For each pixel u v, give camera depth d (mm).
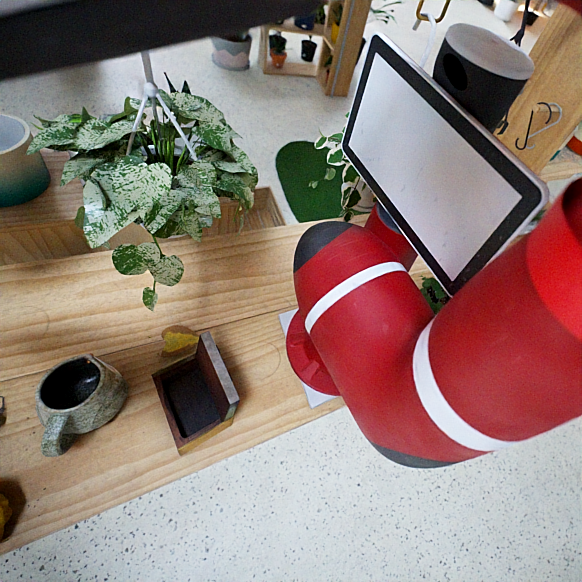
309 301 377
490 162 293
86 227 392
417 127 352
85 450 493
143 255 434
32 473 461
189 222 417
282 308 729
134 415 537
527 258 173
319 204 1967
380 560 1064
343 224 442
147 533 947
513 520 1247
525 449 1431
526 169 271
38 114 1764
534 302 162
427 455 285
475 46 273
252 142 2138
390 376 308
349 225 443
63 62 116
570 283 143
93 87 2017
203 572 932
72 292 621
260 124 2277
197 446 537
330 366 361
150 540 940
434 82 326
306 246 408
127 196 407
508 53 285
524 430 208
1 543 413
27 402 506
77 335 581
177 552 942
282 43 2810
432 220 366
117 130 422
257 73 2673
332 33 2568
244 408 590
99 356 573
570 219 156
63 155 733
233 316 685
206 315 670
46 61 112
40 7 96
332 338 354
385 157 405
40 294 603
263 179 1964
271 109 2424
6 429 480
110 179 415
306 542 1038
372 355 331
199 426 547
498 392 195
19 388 513
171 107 450
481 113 300
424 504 1196
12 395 505
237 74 2578
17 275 610
